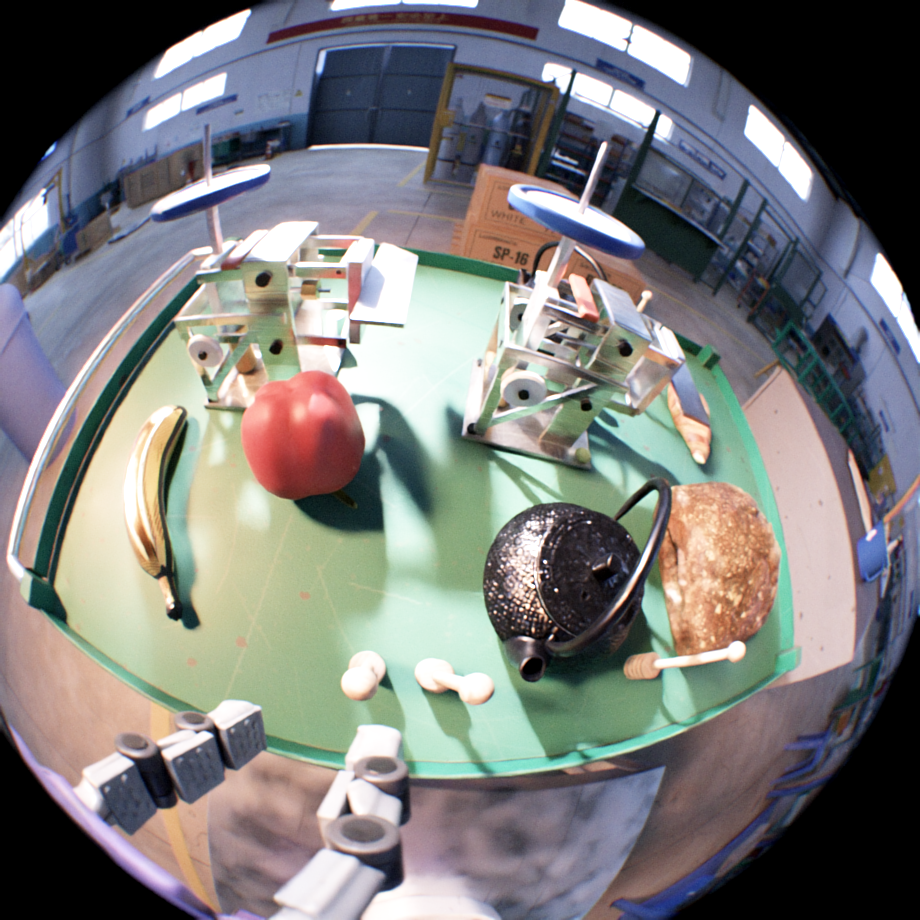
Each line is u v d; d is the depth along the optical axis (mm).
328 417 188
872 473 2472
